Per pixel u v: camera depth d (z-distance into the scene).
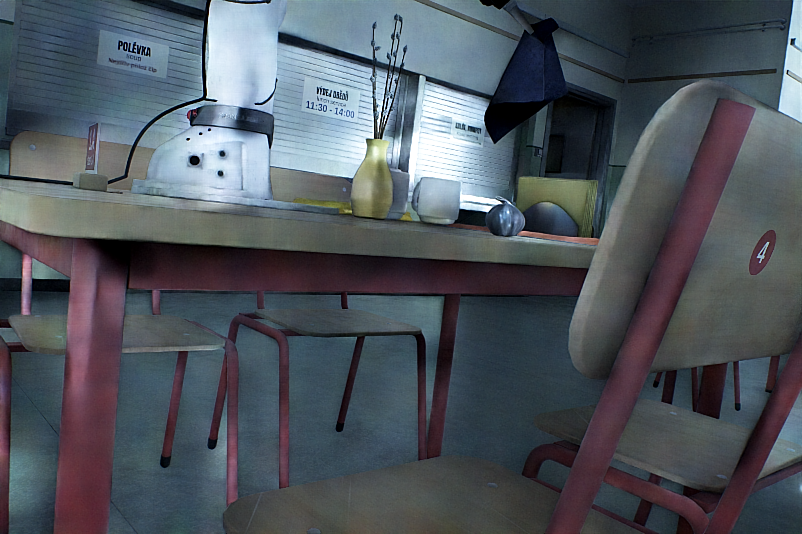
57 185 0.887
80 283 0.488
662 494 0.783
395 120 5.404
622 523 0.656
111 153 1.427
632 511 1.640
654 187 0.310
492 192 6.239
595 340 0.329
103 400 0.501
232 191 1.038
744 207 0.375
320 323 1.578
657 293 0.321
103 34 3.917
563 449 0.897
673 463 0.854
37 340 1.104
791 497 1.847
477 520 0.628
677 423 1.050
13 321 1.220
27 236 0.649
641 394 2.915
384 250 0.604
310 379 2.541
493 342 3.791
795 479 2.004
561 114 7.400
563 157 7.362
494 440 2.071
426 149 5.658
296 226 0.542
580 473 0.349
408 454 1.865
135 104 4.092
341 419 1.965
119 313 0.504
